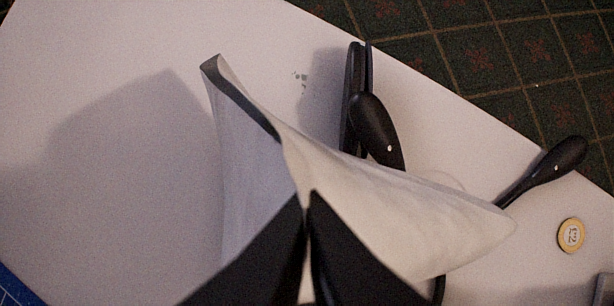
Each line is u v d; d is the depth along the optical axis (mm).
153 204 345
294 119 349
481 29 1111
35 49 359
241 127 191
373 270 85
